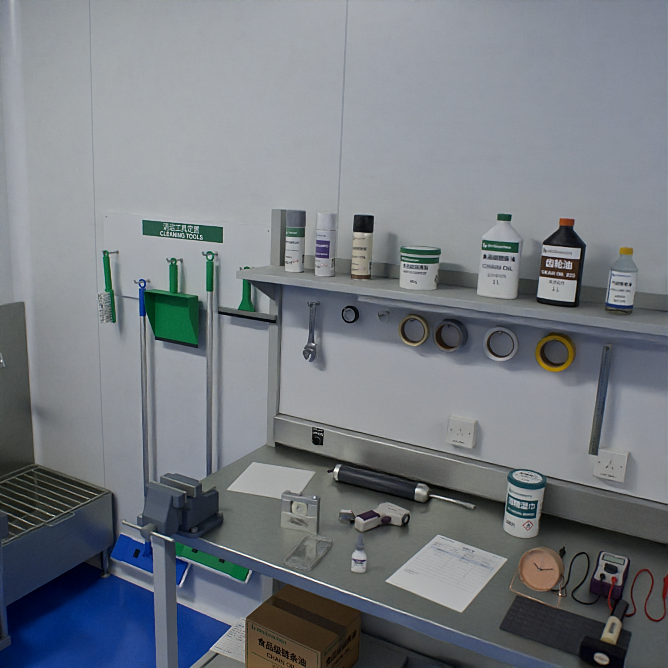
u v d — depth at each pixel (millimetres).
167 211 2628
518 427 2083
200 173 2519
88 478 3149
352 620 2251
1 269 3004
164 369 2786
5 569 2583
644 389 1886
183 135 2525
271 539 1891
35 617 2802
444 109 2038
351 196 2239
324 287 2073
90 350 2982
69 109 2785
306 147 2286
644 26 1742
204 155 2495
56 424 3191
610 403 1938
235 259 2497
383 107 2129
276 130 2330
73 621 2792
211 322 2552
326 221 2121
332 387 2383
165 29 2478
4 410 3101
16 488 3206
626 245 1862
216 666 2285
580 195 1896
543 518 2075
